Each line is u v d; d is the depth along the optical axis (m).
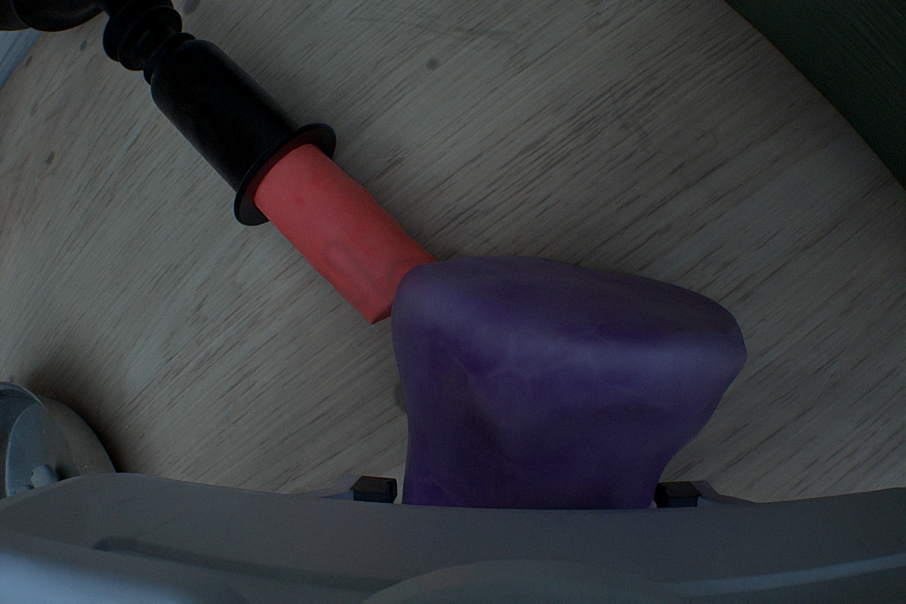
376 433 0.235
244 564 0.092
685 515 0.111
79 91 0.313
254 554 0.095
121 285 0.287
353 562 0.095
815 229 0.184
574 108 0.215
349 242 0.204
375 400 0.236
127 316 0.284
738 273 0.194
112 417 0.287
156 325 0.277
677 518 0.110
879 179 0.176
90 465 0.252
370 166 0.241
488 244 0.224
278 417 0.251
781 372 0.187
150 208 0.282
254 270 0.258
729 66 0.196
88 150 0.304
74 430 0.259
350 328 0.241
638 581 0.063
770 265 0.190
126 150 0.292
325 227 0.205
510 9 0.225
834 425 0.179
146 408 0.278
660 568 0.089
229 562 0.093
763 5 0.171
